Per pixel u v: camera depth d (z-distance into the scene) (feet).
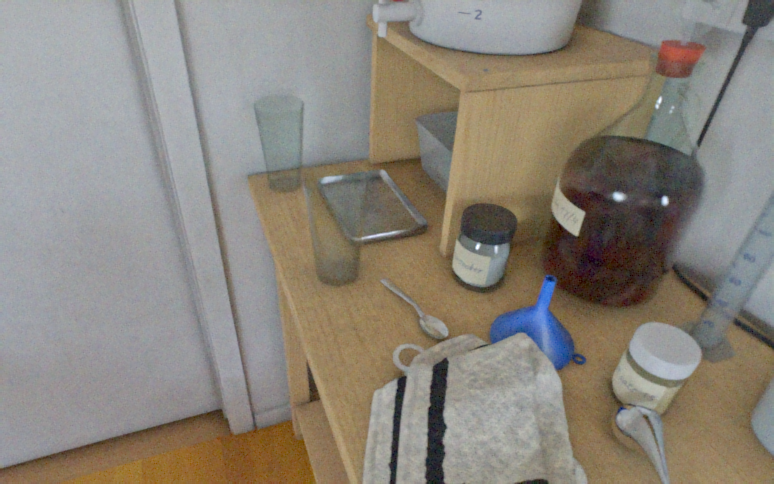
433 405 1.621
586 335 2.043
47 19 2.517
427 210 2.783
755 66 2.003
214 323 3.644
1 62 2.555
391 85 2.931
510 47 2.099
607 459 1.600
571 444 1.640
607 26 2.639
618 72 2.130
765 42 1.955
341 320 2.072
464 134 2.059
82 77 2.714
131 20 2.558
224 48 2.641
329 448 3.831
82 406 4.046
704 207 2.314
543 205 2.468
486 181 2.248
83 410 4.074
